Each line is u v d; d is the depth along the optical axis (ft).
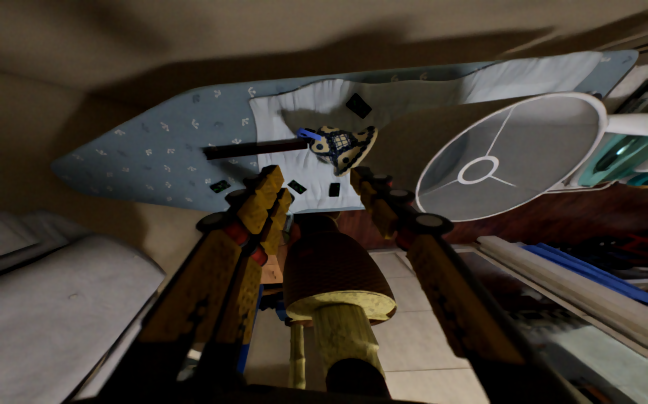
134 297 1.255
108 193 1.366
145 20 0.798
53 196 1.326
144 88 1.611
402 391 2.689
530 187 0.826
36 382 0.803
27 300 0.826
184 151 1.156
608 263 5.552
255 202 0.247
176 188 1.351
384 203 0.237
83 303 1.016
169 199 1.421
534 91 0.973
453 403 2.532
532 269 4.534
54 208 1.324
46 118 1.337
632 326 3.192
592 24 1.110
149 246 2.082
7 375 0.739
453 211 1.011
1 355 0.732
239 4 0.749
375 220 0.268
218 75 1.450
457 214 0.968
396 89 0.948
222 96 0.955
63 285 0.945
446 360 3.015
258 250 0.265
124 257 1.235
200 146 1.137
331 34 1.009
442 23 0.985
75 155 1.154
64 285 0.949
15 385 0.756
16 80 1.211
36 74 1.209
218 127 1.061
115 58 1.087
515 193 0.869
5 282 0.742
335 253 1.690
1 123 1.128
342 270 1.482
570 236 5.942
